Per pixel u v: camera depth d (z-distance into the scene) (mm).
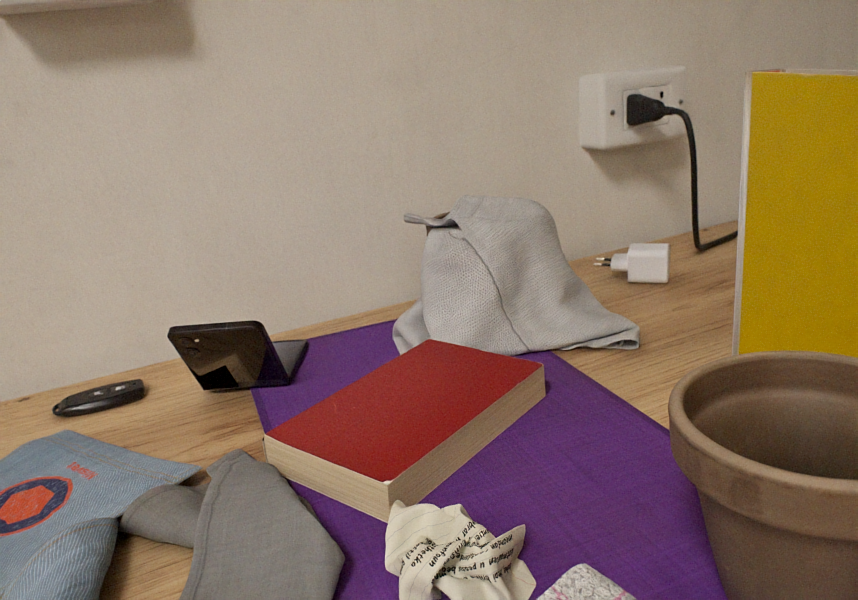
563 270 627
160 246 670
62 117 609
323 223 734
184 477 453
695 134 924
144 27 619
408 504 409
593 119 818
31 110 598
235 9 647
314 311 754
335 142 718
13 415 590
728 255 814
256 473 425
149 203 657
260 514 387
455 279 597
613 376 553
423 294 608
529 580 348
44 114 603
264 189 699
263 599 346
